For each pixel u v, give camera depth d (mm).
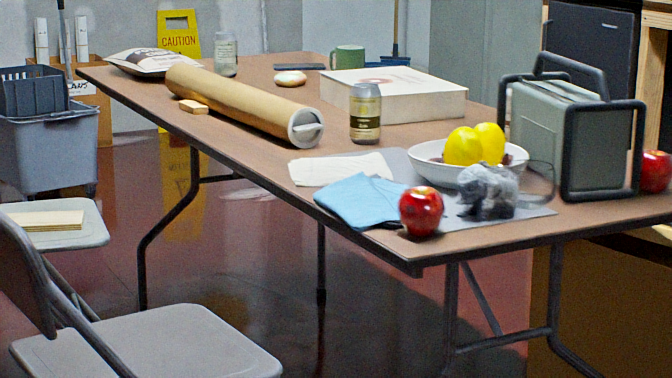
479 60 4811
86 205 2853
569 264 2481
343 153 2195
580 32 4019
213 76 2573
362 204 1781
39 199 4442
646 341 2344
